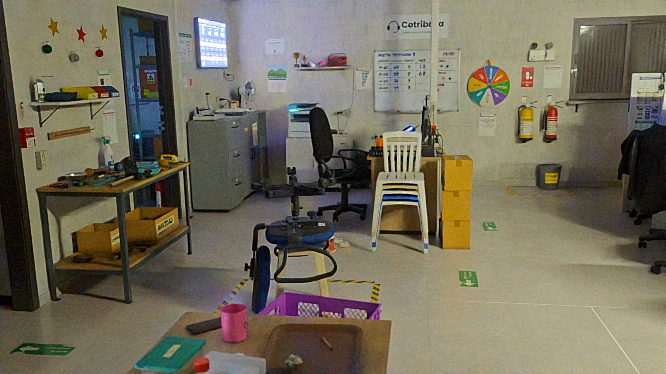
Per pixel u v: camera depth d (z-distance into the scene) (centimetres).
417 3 759.9
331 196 741.5
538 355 325.4
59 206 427.5
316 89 799.1
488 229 578.0
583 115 757.6
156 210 509.5
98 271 407.8
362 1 768.9
